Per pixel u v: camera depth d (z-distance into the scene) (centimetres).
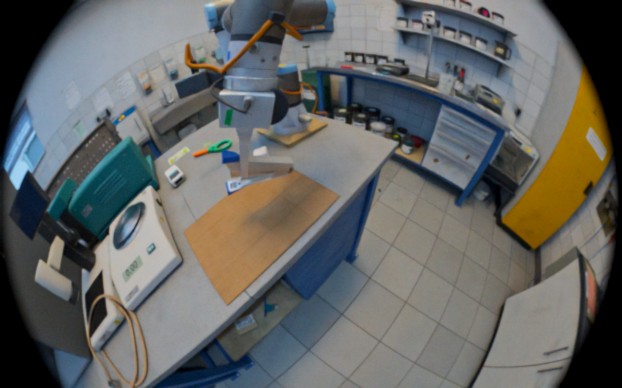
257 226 33.2
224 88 16.6
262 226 33.1
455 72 98.5
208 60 159.2
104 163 26.8
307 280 61.6
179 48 120.4
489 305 70.5
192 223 35.5
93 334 11.3
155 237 27.5
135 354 14.7
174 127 178.1
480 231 109.4
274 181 40.6
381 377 63.3
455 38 73.2
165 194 43.6
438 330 73.6
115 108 99.7
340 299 98.8
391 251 114.5
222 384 63.5
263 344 83.6
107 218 31.9
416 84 93.0
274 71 16.3
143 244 26.1
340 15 126.1
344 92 209.8
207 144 58.7
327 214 33.8
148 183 41.7
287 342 84.2
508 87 63.2
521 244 87.5
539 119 48.9
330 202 35.1
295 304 84.4
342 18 128.3
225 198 38.8
